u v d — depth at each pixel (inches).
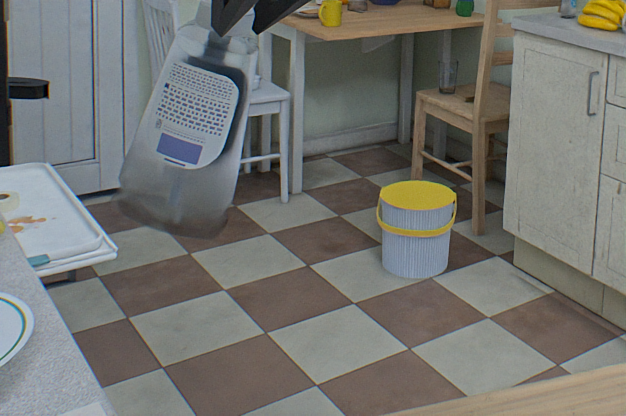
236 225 123.91
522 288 109.36
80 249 50.27
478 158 123.58
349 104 159.81
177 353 90.98
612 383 31.46
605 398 30.52
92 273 107.45
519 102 109.17
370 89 162.43
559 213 104.59
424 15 143.09
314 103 154.80
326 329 97.24
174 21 118.43
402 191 114.27
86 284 104.62
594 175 99.39
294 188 136.66
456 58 156.30
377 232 124.02
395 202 110.35
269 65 143.57
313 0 151.45
